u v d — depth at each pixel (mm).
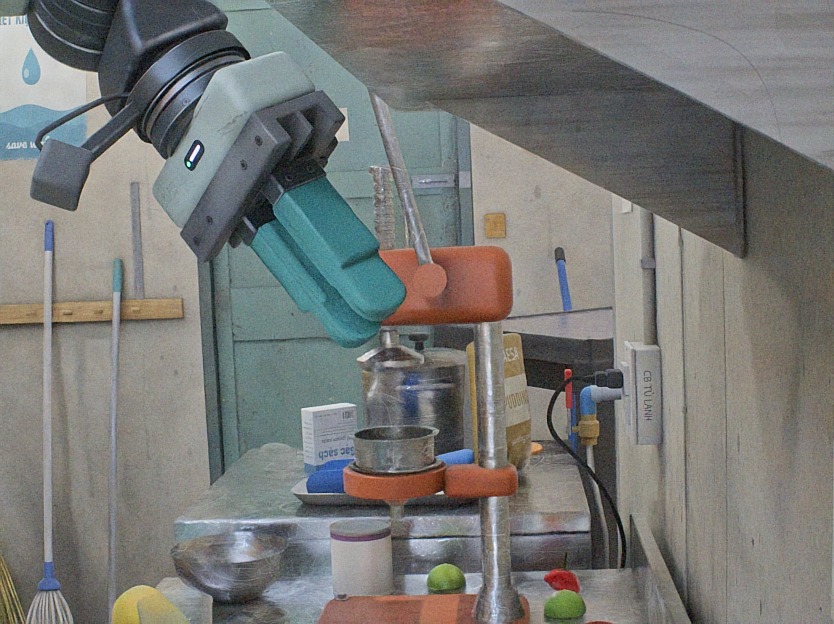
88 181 3876
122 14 602
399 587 1538
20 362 3936
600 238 3788
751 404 945
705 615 1202
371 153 3849
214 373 3899
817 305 727
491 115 957
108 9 615
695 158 949
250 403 3933
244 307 3905
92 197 3879
